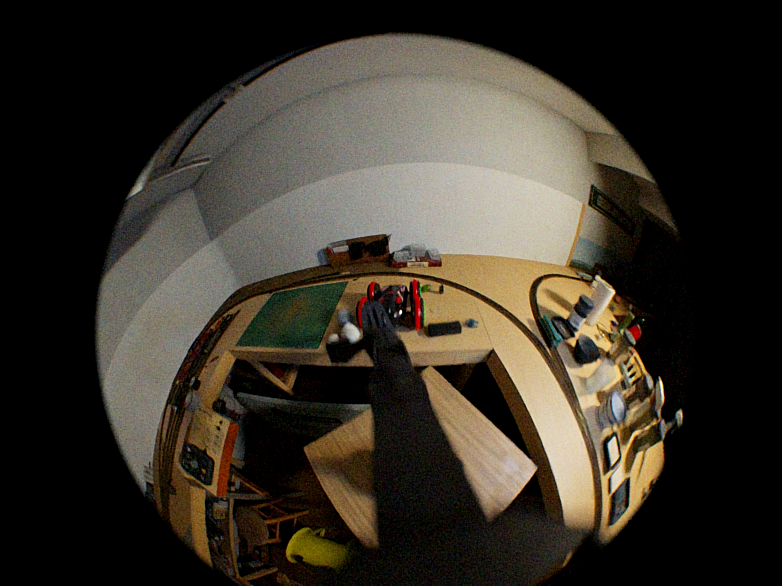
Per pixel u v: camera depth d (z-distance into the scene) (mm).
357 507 262
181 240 478
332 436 399
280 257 1032
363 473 328
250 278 1148
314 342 600
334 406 874
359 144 530
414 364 590
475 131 409
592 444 197
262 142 370
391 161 617
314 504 818
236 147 306
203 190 428
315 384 1635
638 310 454
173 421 291
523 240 849
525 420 358
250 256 989
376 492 50
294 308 775
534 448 305
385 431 88
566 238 730
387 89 237
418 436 80
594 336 444
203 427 356
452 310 642
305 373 1737
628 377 236
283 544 431
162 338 425
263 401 901
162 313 422
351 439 392
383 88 229
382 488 52
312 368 1777
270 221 811
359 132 470
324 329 641
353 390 1565
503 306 632
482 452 329
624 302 550
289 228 873
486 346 512
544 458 257
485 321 586
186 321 670
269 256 1014
